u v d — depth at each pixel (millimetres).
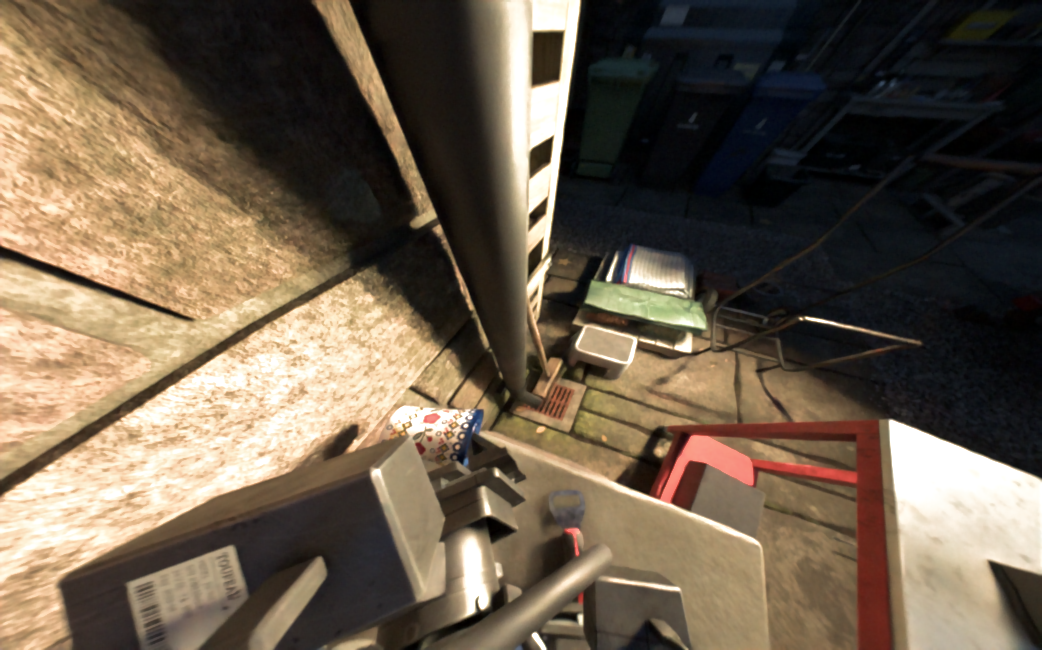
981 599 289
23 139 63
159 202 87
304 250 132
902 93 2342
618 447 1088
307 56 100
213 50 82
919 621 278
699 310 1284
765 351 1426
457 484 143
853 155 2799
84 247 78
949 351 1449
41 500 88
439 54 82
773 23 2073
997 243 2195
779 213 2501
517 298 248
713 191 2663
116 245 83
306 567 54
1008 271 1938
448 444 192
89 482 96
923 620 278
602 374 1314
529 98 111
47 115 64
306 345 150
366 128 130
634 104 2211
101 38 66
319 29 100
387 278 186
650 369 1338
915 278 1867
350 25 107
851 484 614
